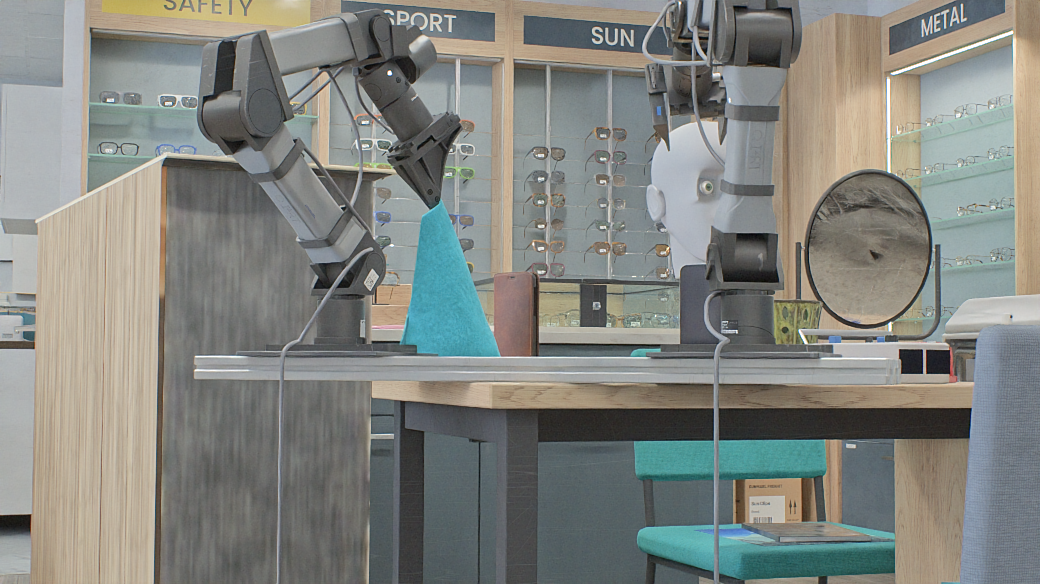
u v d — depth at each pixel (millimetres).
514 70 6144
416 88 6013
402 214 5971
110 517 2624
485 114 6097
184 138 5723
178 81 5726
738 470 2920
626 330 3999
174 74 5722
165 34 5563
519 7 5974
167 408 2355
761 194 1727
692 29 1914
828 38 6192
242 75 1761
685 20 1937
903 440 2515
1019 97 5328
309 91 5879
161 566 2340
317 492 2464
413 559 2258
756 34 1690
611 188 6092
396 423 2281
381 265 1934
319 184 1873
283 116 1798
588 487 3947
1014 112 5333
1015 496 1358
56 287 3158
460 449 3845
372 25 1937
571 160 6108
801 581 5483
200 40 5671
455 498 3835
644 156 6304
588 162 6225
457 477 3839
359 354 1810
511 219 5923
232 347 2407
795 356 1628
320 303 1912
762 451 2945
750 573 2466
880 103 6188
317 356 1848
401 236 5966
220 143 1810
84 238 2903
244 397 2413
